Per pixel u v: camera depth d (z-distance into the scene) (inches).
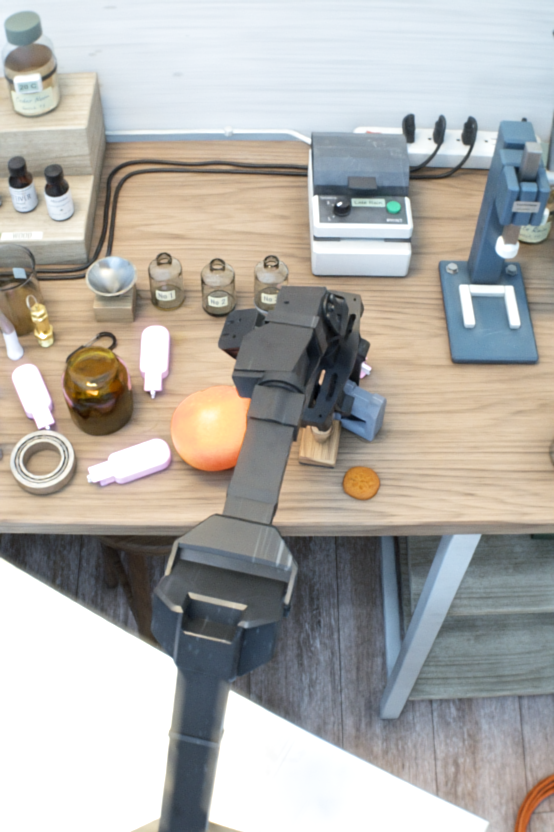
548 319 49.31
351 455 44.89
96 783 39.92
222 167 54.95
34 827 38.74
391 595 73.61
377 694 74.55
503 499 43.71
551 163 41.87
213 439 41.44
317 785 40.05
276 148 55.86
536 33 50.16
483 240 46.94
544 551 60.97
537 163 40.03
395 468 44.54
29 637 43.49
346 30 50.47
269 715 41.75
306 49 51.57
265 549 31.24
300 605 78.58
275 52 51.75
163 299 48.39
